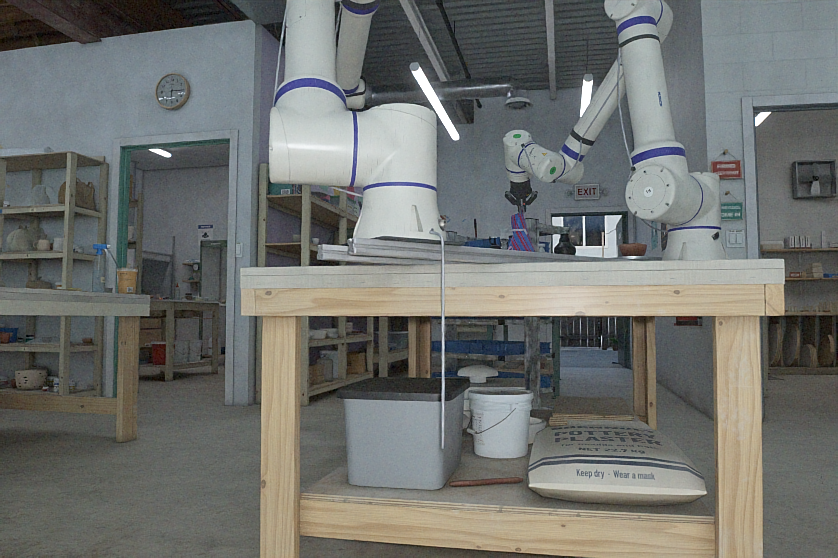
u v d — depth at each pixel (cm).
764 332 537.8
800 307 801.0
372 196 133.4
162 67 525.8
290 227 574.4
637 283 137.0
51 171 543.4
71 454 311.5
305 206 502.1
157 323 940.2
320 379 542.2
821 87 417.4
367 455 164.8
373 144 130.7
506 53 772.4
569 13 667.8
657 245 661.0
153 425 399.1
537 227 344.9
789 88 421.7
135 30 600.1
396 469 163.2
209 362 760.9
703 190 189.4
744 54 429.2
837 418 421.8
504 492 159.4
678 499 140.2
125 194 532.2
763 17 427.8
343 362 579.3
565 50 758.2
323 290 152.3
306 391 492.7
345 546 189.7
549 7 618.4
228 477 271.0
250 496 242.4
